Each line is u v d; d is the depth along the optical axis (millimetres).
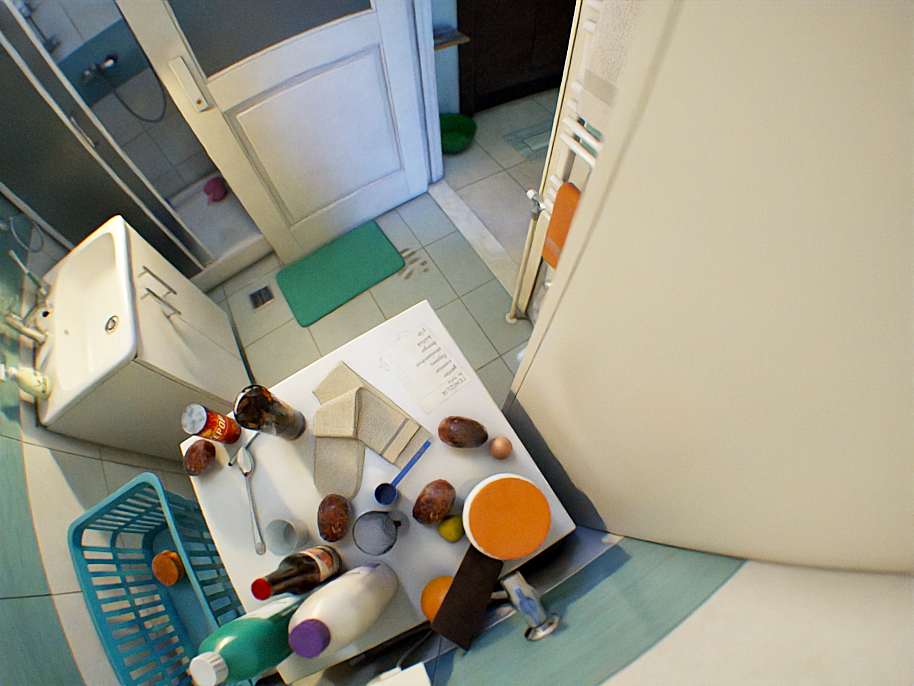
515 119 2151
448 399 687
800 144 102
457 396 688
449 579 533
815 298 129
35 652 366
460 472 642
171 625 742
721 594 242
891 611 96
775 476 197
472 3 1458
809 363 146
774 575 211
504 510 462
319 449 656
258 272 1814
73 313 900
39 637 398
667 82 140
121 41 1035
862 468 129
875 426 117
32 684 312
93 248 926
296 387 705
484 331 1651
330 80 1136
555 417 564
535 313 544
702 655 192
